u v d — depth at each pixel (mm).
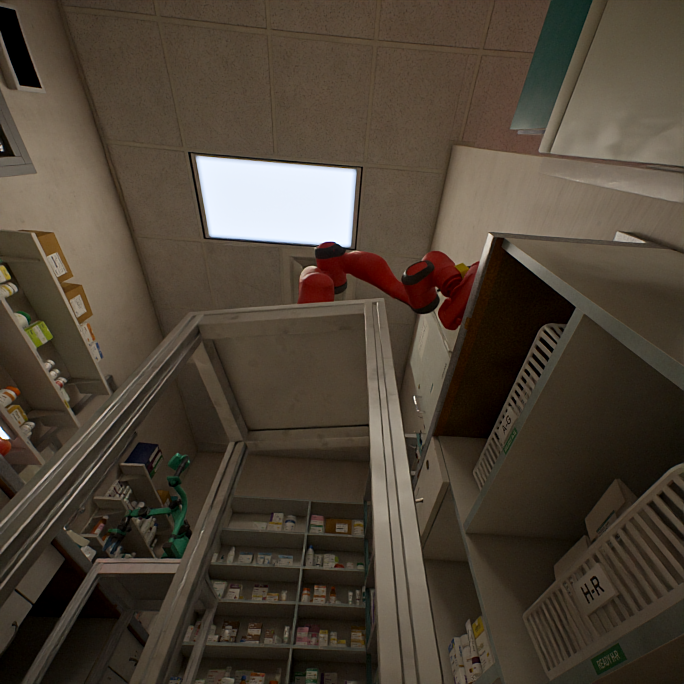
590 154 308
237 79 1932
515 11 1762
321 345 687
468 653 740
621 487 463
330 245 1215
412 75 1908
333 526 3017
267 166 2193
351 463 3929
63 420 1814
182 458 1719
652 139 247
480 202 1572
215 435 3730
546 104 443
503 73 1899
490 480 607
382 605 228
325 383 747
